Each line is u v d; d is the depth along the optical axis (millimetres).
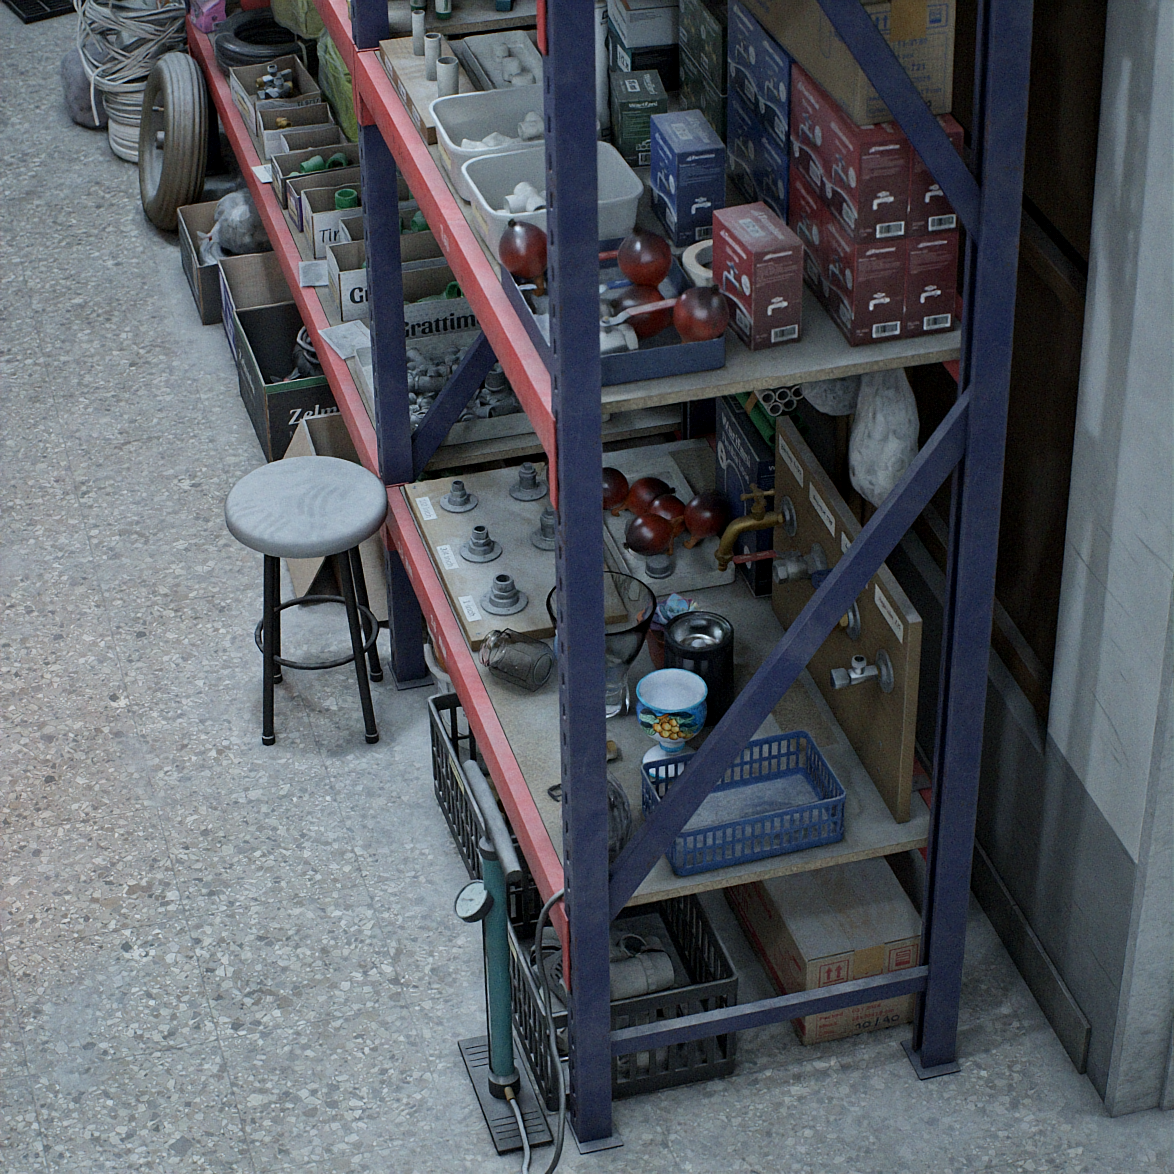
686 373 3682
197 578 5515
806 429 4560
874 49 3400
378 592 5360
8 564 5567
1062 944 4387
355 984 4580
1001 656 4541
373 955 4635
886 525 3804
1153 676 3881
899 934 4384
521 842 4288
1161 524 3771
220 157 6917
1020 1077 4376
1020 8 3405
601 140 4192
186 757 5064
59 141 7098
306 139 6005
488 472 4978
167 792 4985
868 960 4378
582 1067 4190
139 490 5773
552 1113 4337
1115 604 3969
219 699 5201
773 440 4547
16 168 6982
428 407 5132
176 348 6235
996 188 3540
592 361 3523
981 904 4698
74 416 6013
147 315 6358
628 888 4037
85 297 6433
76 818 4929
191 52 6739
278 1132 4311
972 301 3683
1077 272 4045
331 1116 4338
